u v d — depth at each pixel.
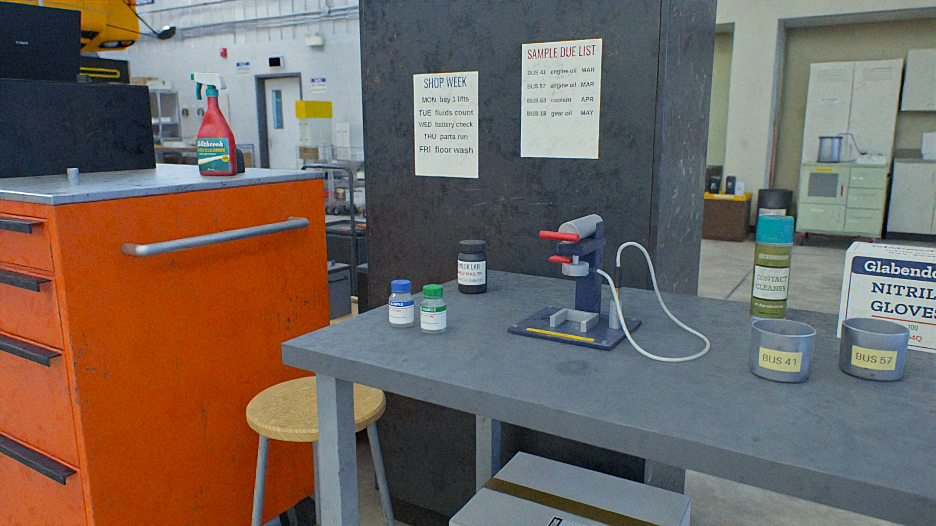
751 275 5.764
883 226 7.992
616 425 0.866
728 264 6.216
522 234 1.762
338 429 1.224
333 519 1.270
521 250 1.772
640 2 1.501
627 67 1.541
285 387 1.680
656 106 1.523
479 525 1.353
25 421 1.541
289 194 1.834
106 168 1.957
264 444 1.577
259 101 11.997
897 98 7.274
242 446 1.782
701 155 1.876
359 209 10.354
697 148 1.826
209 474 1.698
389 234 2.002
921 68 7.255
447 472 2.042
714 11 1.833
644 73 1.523
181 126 13.249
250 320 1.762
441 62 1.803
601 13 1.551
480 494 1.466
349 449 1.257
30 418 1.525
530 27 1.650
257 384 1.805
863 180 6.699
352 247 3.601
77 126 1.874
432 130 1.855
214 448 1.704
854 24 7.803
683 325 1.280
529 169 1.719
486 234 1.821
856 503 0.729
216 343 1.676
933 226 7.203
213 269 1.645
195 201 1.582
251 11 11.690
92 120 1.908
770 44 7.504
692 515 2.243
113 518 1.485
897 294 1.139
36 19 1.960
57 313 1.374
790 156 8.396
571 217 1.679
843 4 7.076
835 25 7.904
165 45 13.116
